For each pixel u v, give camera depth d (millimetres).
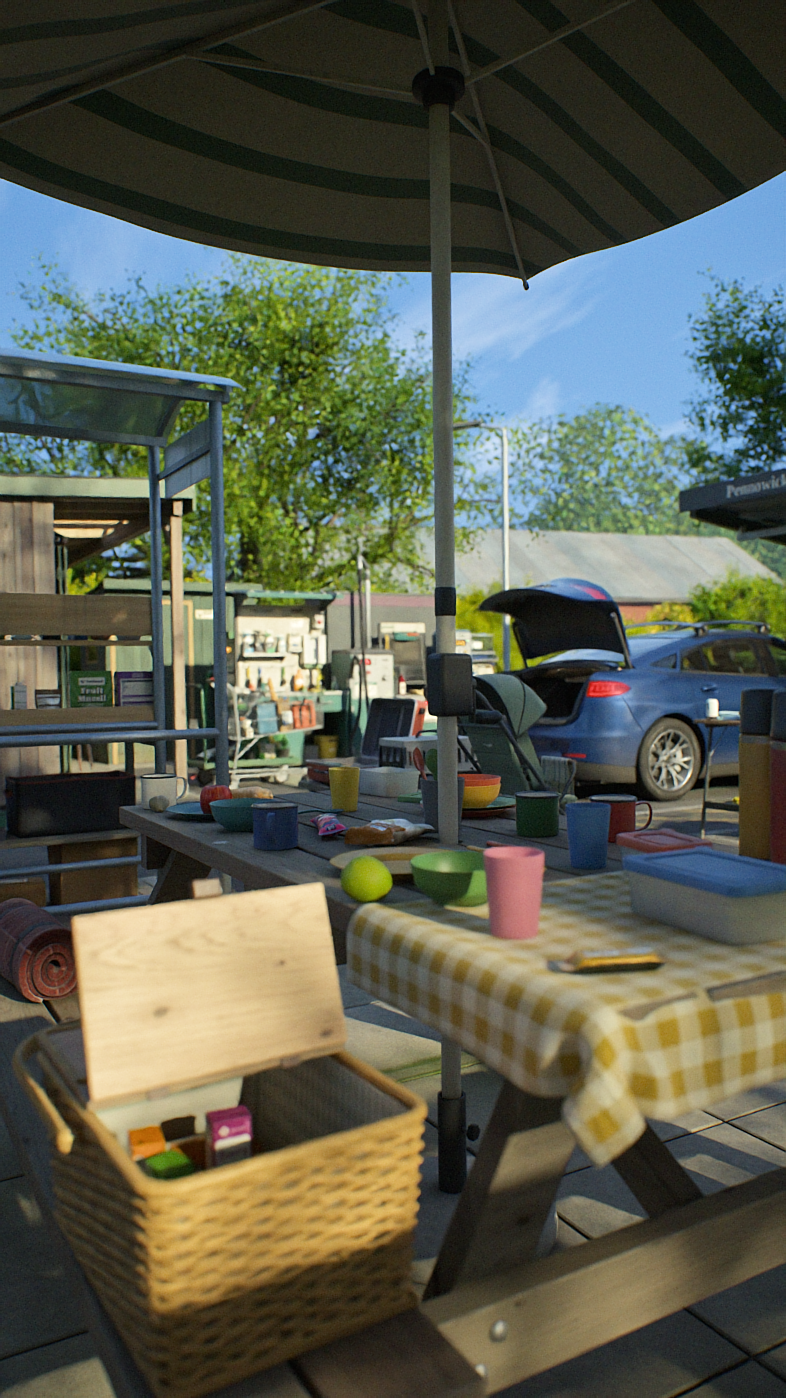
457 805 1909
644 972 1065
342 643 11895
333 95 2138
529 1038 994
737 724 5890
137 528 9801
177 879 2348
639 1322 1154
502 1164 1109
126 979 1011
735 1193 1268
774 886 1160
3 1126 2403
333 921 1444
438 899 1371
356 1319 944
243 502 18310
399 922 1282
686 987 1009
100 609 4473
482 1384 880
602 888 1479
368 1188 941
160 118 2137
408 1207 968
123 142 2175
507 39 2054
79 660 13805
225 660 3718
